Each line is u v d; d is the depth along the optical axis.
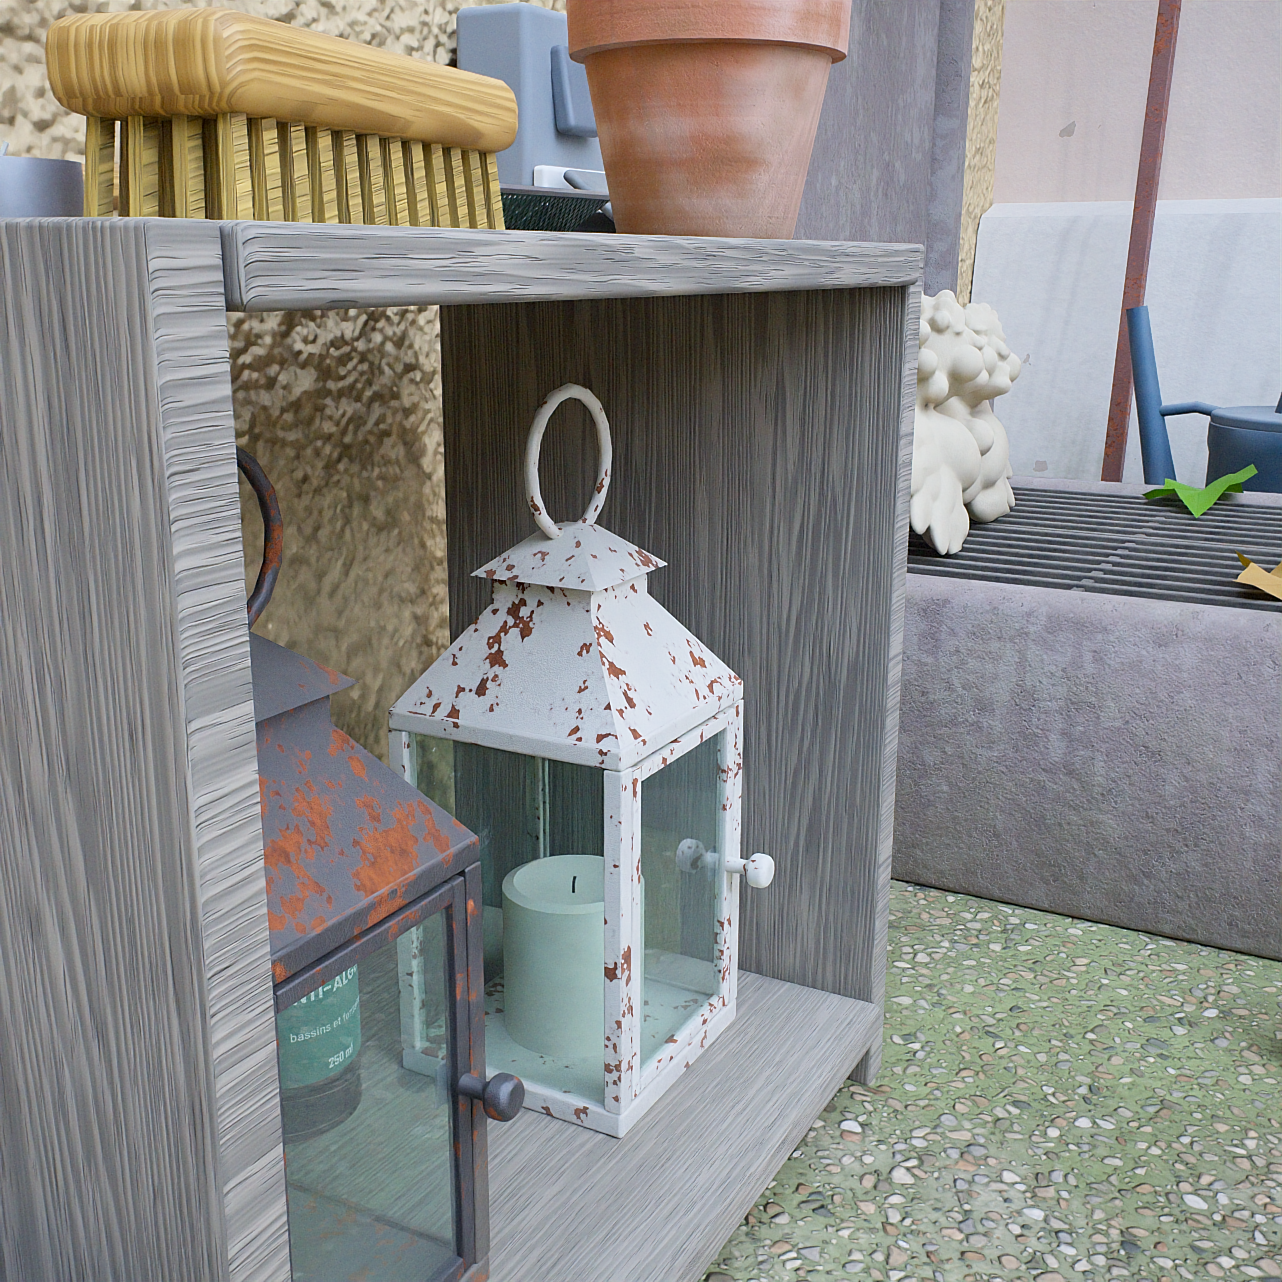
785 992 0.760
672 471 0.737
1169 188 1.668
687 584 0.748
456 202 0.426
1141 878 0.931
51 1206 0.358
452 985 0.500
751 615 0.735
